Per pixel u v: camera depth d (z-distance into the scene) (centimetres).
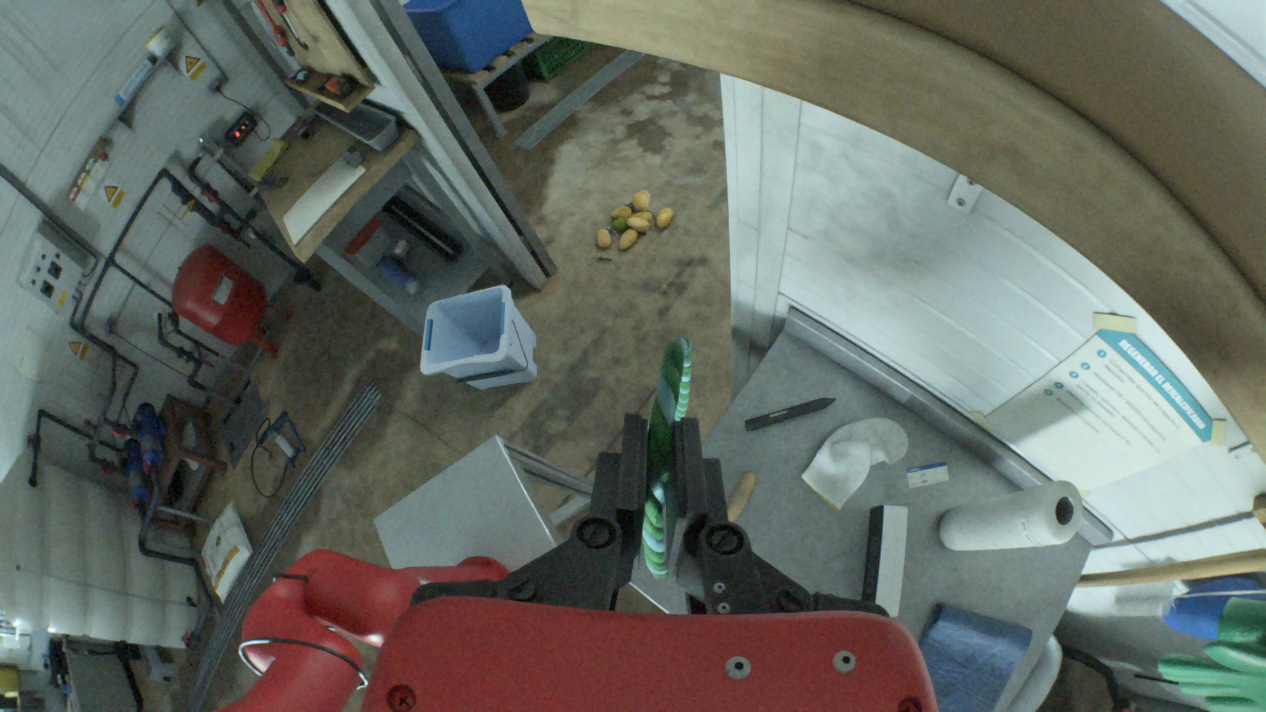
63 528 71.4
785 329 66.0
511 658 6.0
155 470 135.4
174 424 161.3
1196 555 20.0
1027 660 37.1
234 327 174.4
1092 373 28.2
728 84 36.9
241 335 180.2
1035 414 39.0
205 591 145.0
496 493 71.8
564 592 8.6
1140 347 21.4
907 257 39.3
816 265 51.2
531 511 69.5
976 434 49.5
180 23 91.6
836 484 55.8
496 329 171.1
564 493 149.0
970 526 41.3
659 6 6.7
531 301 183.6
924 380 53.4
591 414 158.8
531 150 224.7
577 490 116.5
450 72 212.7
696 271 174.2
